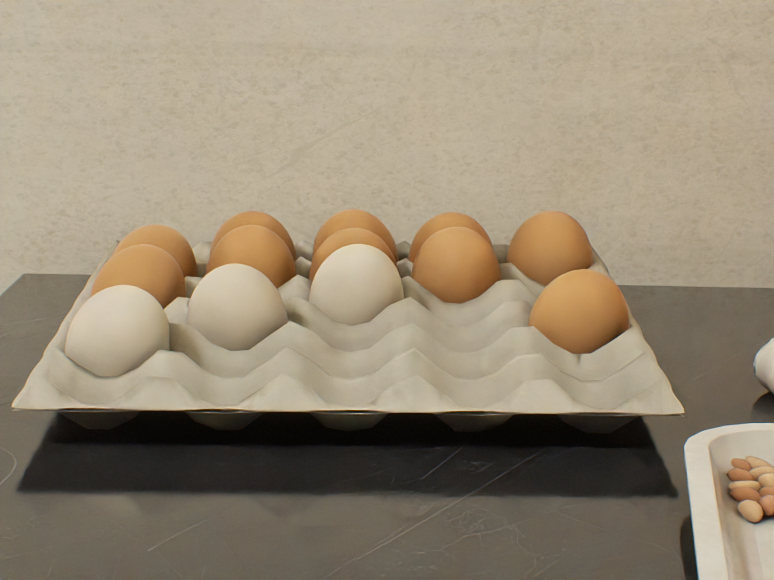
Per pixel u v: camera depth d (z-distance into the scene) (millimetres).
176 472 823
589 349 949
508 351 936
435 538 751
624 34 1141
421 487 809
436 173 1167
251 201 1175
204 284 952
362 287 994
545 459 847
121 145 1169
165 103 1161
